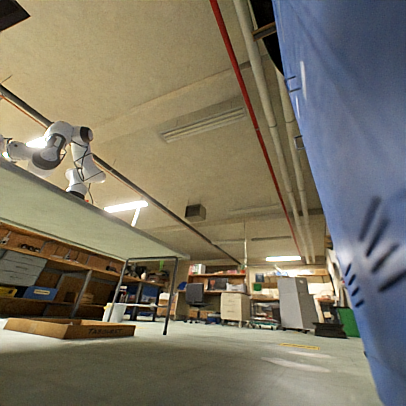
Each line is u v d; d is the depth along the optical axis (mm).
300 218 5782
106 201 6075
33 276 2444
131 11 2193
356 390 540
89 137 1247
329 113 371
